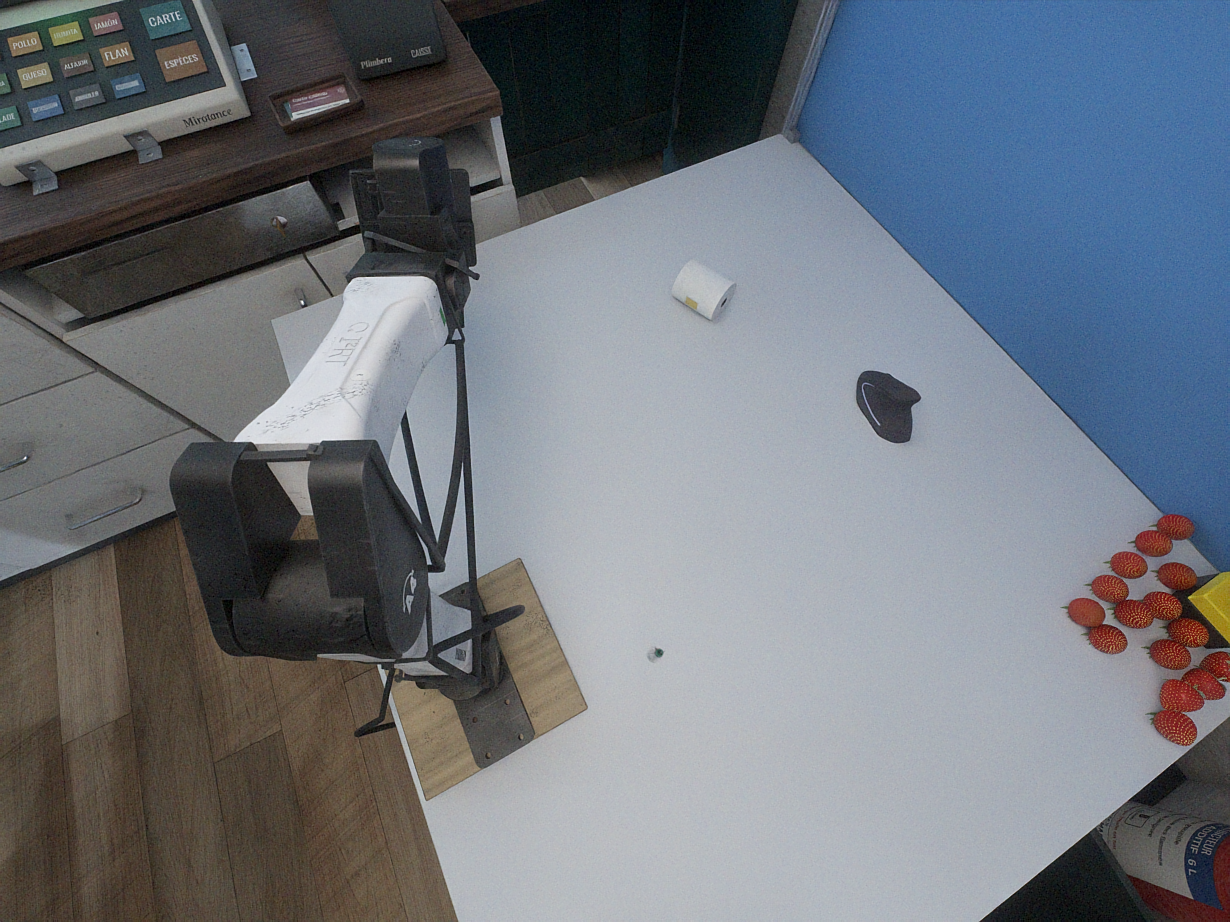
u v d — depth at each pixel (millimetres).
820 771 592
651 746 602
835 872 554
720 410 783
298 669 1284
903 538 705
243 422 1169
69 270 745
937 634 654
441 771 575
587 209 953
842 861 558
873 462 751
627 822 571
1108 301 674
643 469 743
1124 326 670
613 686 627
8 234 676
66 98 708
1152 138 570
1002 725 613
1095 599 673
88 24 736
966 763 596
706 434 767
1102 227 646
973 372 815
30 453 949
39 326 832
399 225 420
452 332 424
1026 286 760
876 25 794
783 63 1337
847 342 836
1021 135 683
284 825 1152
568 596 670
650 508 720
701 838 566
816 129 982
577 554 693
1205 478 659
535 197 1959
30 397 884
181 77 732
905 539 704
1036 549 700
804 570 686
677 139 1831
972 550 699
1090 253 670
